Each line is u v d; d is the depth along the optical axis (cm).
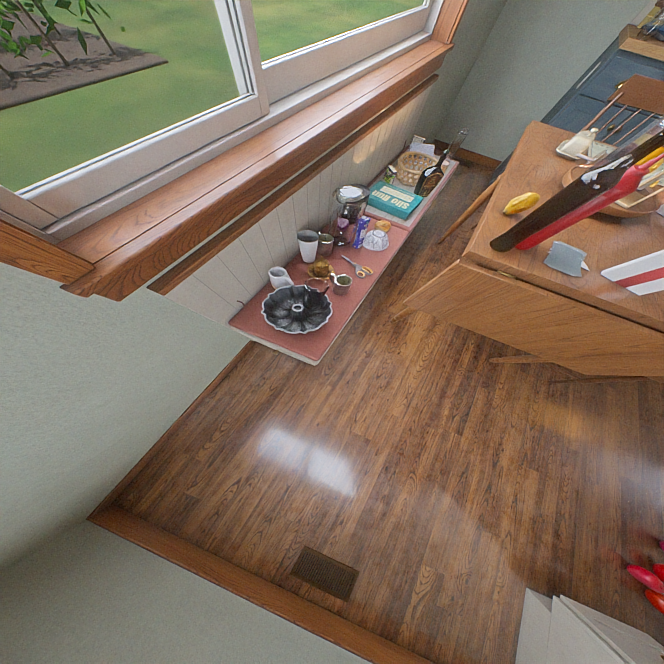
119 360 43.5
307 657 60.6
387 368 112.9
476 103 172.0
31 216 27.2
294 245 77.5
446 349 121.3
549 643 70.4
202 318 59.2
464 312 74.4
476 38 120.7
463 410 108.0
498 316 68.5
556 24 128.6
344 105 56.4
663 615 83.4
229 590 68.3
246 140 45.2
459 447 100.6
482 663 73.1
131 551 68.1
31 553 57.7
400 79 67.9
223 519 81.2
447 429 103.4
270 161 43.1
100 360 39.7
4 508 41.5
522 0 125.8
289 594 74.1
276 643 60.8
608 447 108.2
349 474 91.5
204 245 43.4
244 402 98.7
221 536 79.2
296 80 50.6
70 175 28.3
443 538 85.9
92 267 28.6
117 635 50.6
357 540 82.8
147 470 84.7
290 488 87.3
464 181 193.6
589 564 87.6
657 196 62.7
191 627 57.0
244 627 61.4
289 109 49.9
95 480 62.7
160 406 68.8
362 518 85.8
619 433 111.8
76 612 51.4
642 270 47.1
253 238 54.2
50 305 28.2
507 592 81.3
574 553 88.6
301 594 75.2
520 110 166.2
